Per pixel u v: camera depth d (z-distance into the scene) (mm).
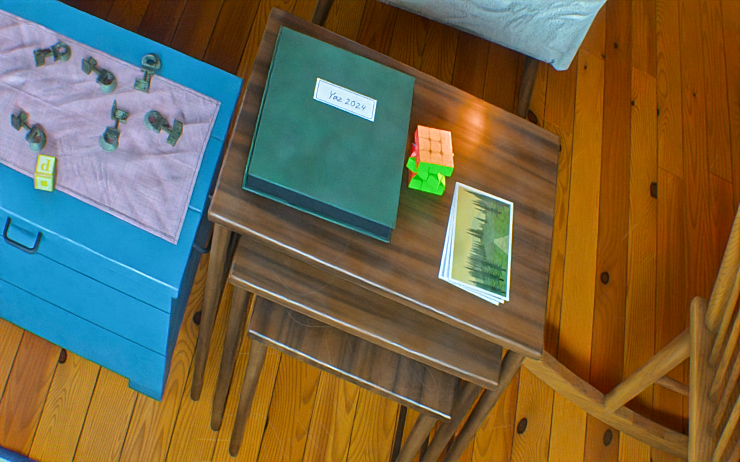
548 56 2155
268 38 1550
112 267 1483
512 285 1467
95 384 1752
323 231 1413
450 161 1466
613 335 2153
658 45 2672
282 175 1394
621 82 2547
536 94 2426
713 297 1637
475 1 2048
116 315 1604
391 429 1891
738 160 2558
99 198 1512
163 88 1646
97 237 1481
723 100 2655
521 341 1425
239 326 1519
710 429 1565
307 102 1468
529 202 1551
